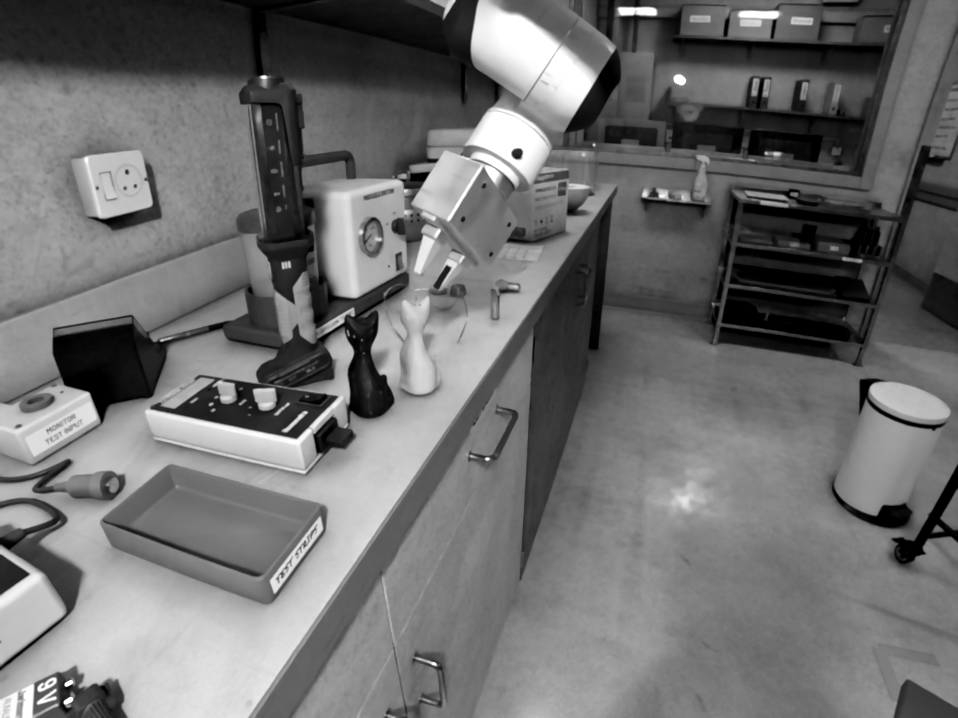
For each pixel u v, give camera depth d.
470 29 0.425
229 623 0.326
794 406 2.344
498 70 0.454
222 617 0.329
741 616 1.332
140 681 0.283
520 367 0.940
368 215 0.791
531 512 1.350
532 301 0.899
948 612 1.296
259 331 0.708
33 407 0.478
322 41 1.091
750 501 1.757
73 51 0.600
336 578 0.366
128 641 0.306
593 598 1.410
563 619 1.349
